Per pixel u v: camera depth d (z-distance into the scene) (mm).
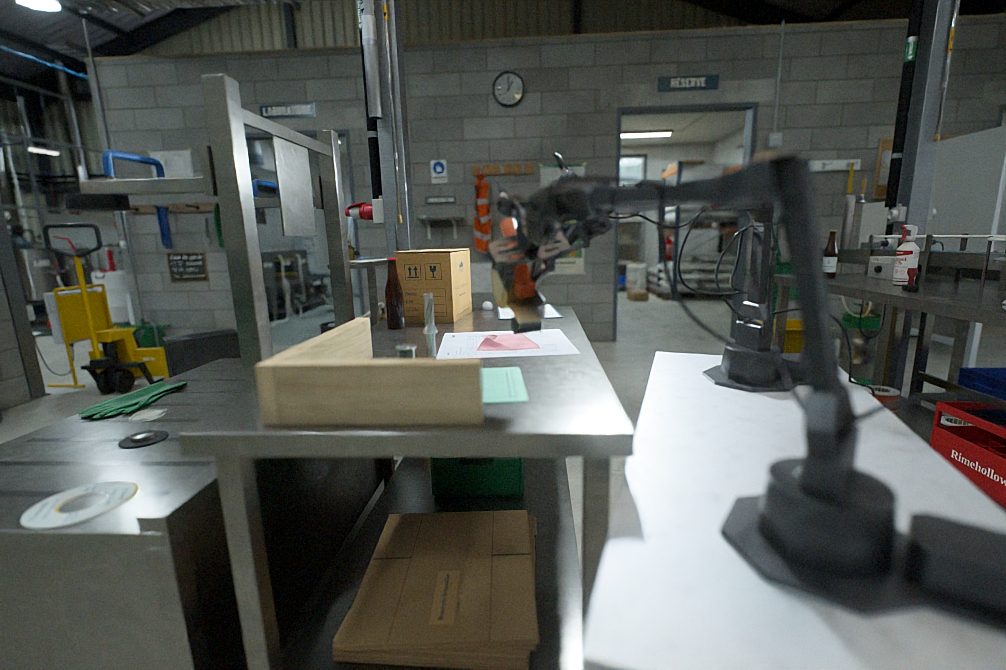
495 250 828
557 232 801
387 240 2005
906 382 3408
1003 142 3270
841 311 4747
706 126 7528
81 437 1196
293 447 735
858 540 486
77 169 9274
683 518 619
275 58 4544
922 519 514
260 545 839
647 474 734
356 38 8969
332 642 1018
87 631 866
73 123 9048
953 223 3665
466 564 1155
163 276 5045
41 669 889
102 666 880
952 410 1706
